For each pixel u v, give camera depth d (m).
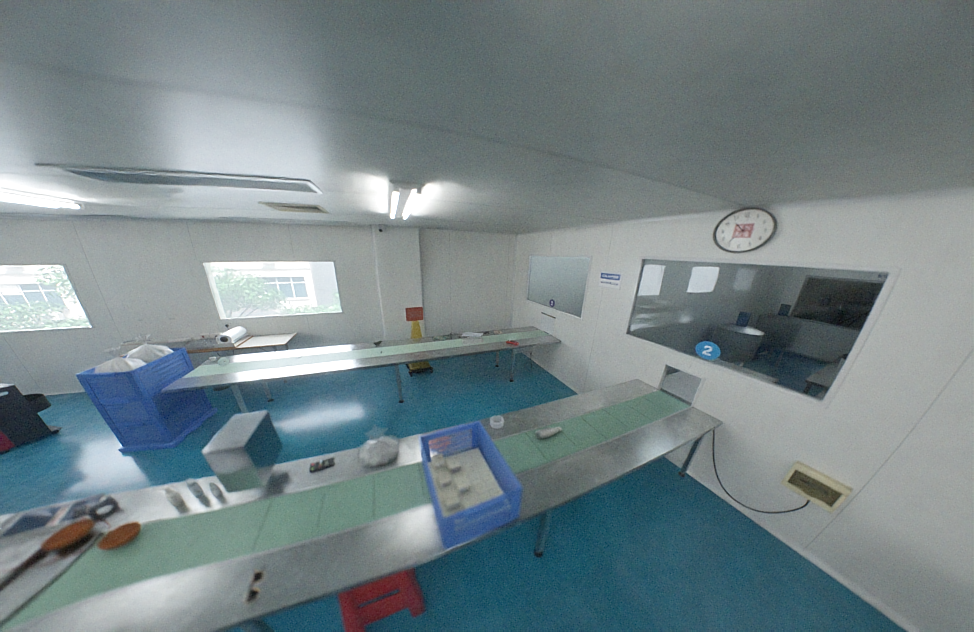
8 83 0.454
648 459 1.499
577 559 1.440
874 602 1.103
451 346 3.357
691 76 0.471
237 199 1.773
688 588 1.252
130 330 2.886
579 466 1.449
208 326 3.245
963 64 0.357
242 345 3.107
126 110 0.569
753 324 4.910
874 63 0.372
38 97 0.496
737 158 0.858
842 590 1.167
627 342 2.662
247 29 0.367
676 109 0.596
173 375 2.237
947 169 0.727
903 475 1.049
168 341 2.738
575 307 5.869
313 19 0.358
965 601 0.908
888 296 1.091
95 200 1.592
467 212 2.381
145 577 0.760
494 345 3.445
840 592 1.159
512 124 0.724
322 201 1.907
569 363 3.619
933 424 0.973
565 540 1.560
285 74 0.490
